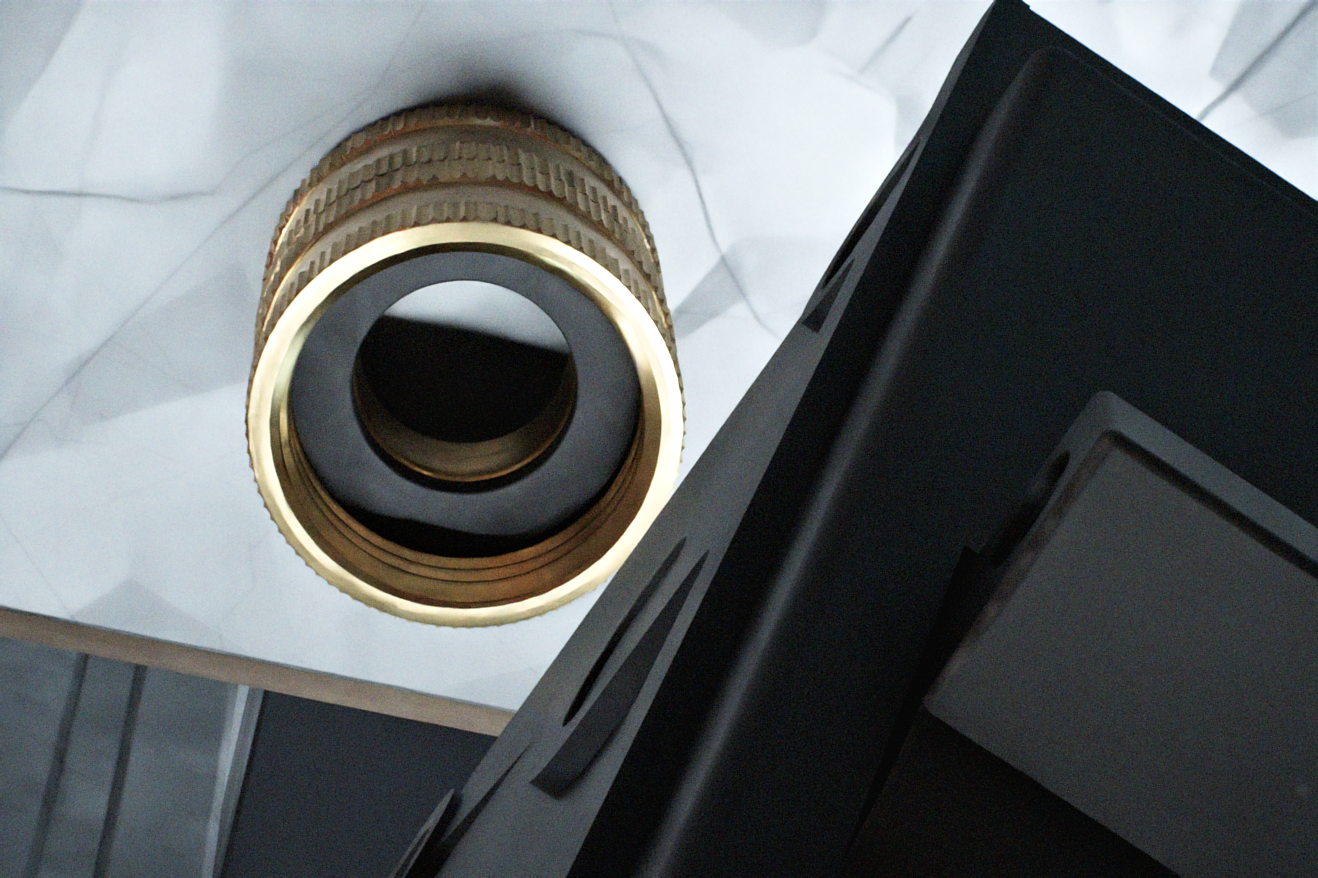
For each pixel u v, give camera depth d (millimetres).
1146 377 119
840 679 99
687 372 275
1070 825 99
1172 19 267
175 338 272
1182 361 121
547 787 124
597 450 255
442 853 156
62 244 269
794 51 267
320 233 250
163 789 515
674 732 102
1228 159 133
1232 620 99
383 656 283
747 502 112
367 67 265
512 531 257
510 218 241
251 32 264
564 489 256
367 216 247
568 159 262
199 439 275
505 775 152
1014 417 113
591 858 97
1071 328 118
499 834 138
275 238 266
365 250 240
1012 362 115
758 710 96
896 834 96
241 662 284
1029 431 113
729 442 150
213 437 275
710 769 95
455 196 246
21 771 509
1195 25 268
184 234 269
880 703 99
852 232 141
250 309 272
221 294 271
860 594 102
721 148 269
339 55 265
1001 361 115
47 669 541
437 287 272
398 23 264
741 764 94
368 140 263
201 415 274
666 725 102
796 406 117
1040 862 98
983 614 99
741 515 112
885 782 97
